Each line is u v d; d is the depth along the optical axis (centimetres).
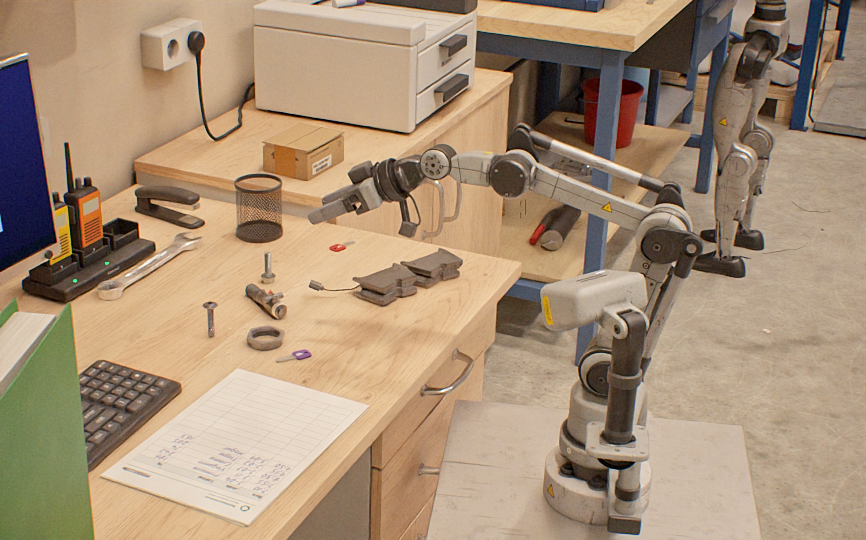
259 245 216.7
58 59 216.4
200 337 186.3
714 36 403.2
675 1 321.7
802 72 505.0
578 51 299.7
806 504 279.2
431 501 209.7
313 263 210.7
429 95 262.2
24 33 207.3
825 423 310.2
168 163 239.6
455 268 205.9
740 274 384.5
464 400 194.8
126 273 202.5
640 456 127.0
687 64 384.5
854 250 406.4
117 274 204.9
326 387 174.2
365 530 191.3
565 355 337.9
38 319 124.9
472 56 282.7
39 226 177.1
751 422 309.7
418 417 195.8
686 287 378.0
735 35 512.0
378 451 184.6
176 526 145.0
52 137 219.0
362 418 167.2
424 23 252.8
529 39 303.6
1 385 114.1
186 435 161.7
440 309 196.6
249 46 273.6
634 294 126.6
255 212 215.1
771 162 479.5
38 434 118.5
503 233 356.1
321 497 154.3
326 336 187.6
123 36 231.9
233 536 143.6
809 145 498.5
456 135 275.3
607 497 160.4
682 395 320.5
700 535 165.4
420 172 161.5
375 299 197.1
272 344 182.9
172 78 249.1
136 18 234.5
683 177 462.4
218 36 261.5
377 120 258.6
